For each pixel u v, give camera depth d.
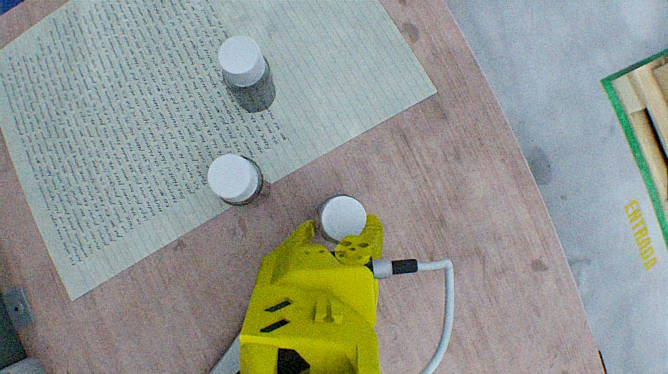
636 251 1.291
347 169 0.364
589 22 1.351
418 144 0.370
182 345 0.344
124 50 0.360
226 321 0.348
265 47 0.368
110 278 0.344
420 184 0.367
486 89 0.378
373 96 0.370
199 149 0.357
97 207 0.348
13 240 0.340
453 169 0.370
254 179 0.281
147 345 0.342
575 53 1.335
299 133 0.363
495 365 0.358
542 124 1.303
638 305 1.276
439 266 0.220
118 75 0.358
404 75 0.373
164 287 0.347
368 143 0.367
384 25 0.376
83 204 0.347
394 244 0.361
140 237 0.348
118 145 0.353
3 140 0.347
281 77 0.367
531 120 1.302
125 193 0.350
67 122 0.352
